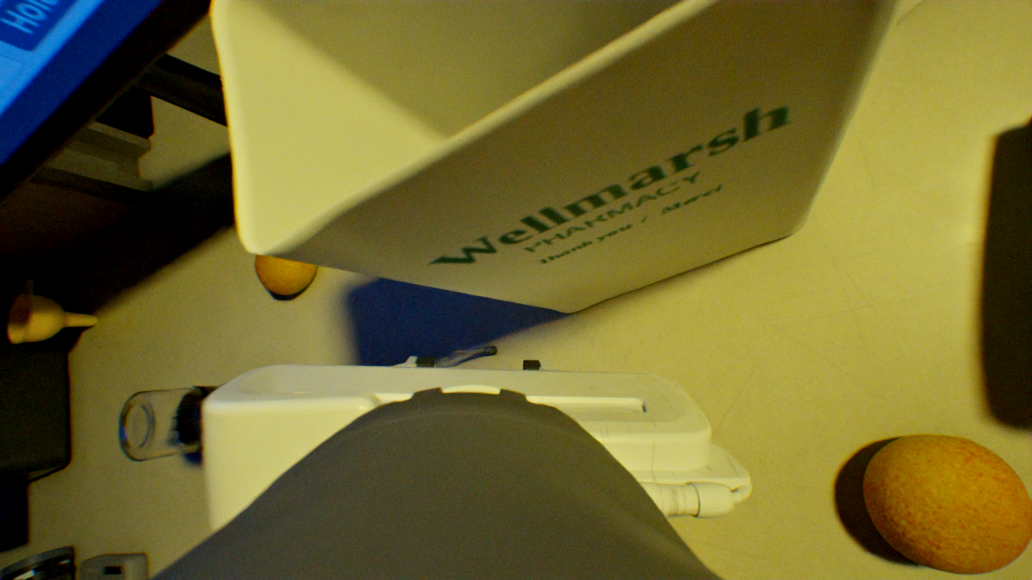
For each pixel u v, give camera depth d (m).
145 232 0.557
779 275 0.262
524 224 0.144
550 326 0.319
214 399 0.152
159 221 0.546
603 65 0.083
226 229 0.488
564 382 0.210
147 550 0.491
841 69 0.104
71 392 0.595
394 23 0.161
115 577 0.478
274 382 0.187
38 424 0.552
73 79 0.247
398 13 0.157
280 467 0.149
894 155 0.244
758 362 0.262
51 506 0.587
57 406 0.572
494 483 0.060
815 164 0.160
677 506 0.149
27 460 0.534
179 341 0.504
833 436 0.243
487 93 0.208
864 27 0.091
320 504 0.055
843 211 0.252
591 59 0.081
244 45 0.141
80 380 0.588
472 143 0.095
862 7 0.085
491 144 0.097
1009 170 0.224
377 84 0.187
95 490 0.547
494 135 0.094
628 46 0.080
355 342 0.394
